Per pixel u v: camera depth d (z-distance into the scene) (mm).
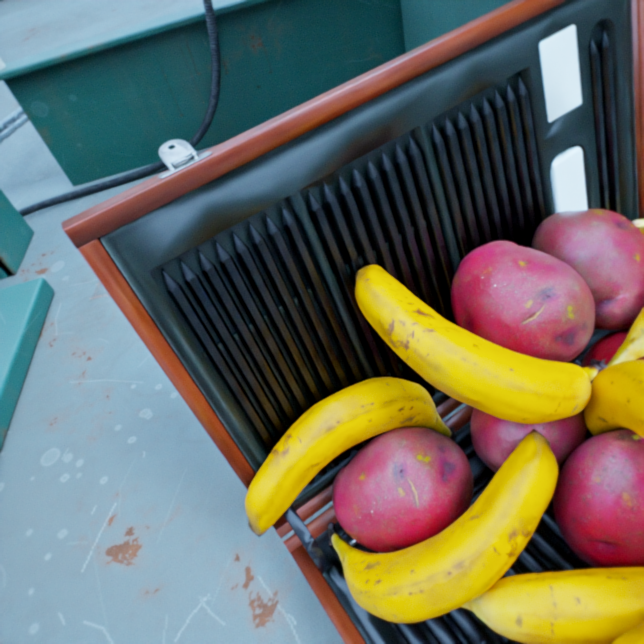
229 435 298
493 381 243
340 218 283
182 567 400
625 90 356
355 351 326
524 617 228
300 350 310
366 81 260
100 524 442
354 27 835
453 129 299
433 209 312
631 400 229
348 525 305
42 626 392
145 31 770
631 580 224
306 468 294
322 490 349
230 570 391
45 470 497
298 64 860
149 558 411
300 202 269
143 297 247
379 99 270
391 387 313
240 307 281
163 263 246
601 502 246
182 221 244
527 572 312
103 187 896
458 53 280
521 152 330
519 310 282
